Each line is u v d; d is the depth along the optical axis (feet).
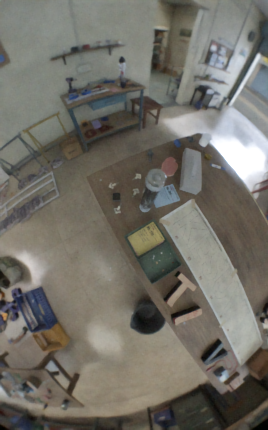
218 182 2.143
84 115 5.347
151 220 1.810
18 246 4.128
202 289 1.515
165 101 7.645
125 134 6.084
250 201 2.017
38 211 4.660
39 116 4.025
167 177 2.151
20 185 5.049
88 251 4.183
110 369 2.524
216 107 7.646
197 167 1.895
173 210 1.949
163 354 2.799
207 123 6.824
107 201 1.997
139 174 2.140
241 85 5.958
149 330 2.746
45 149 5.619
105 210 1.947
